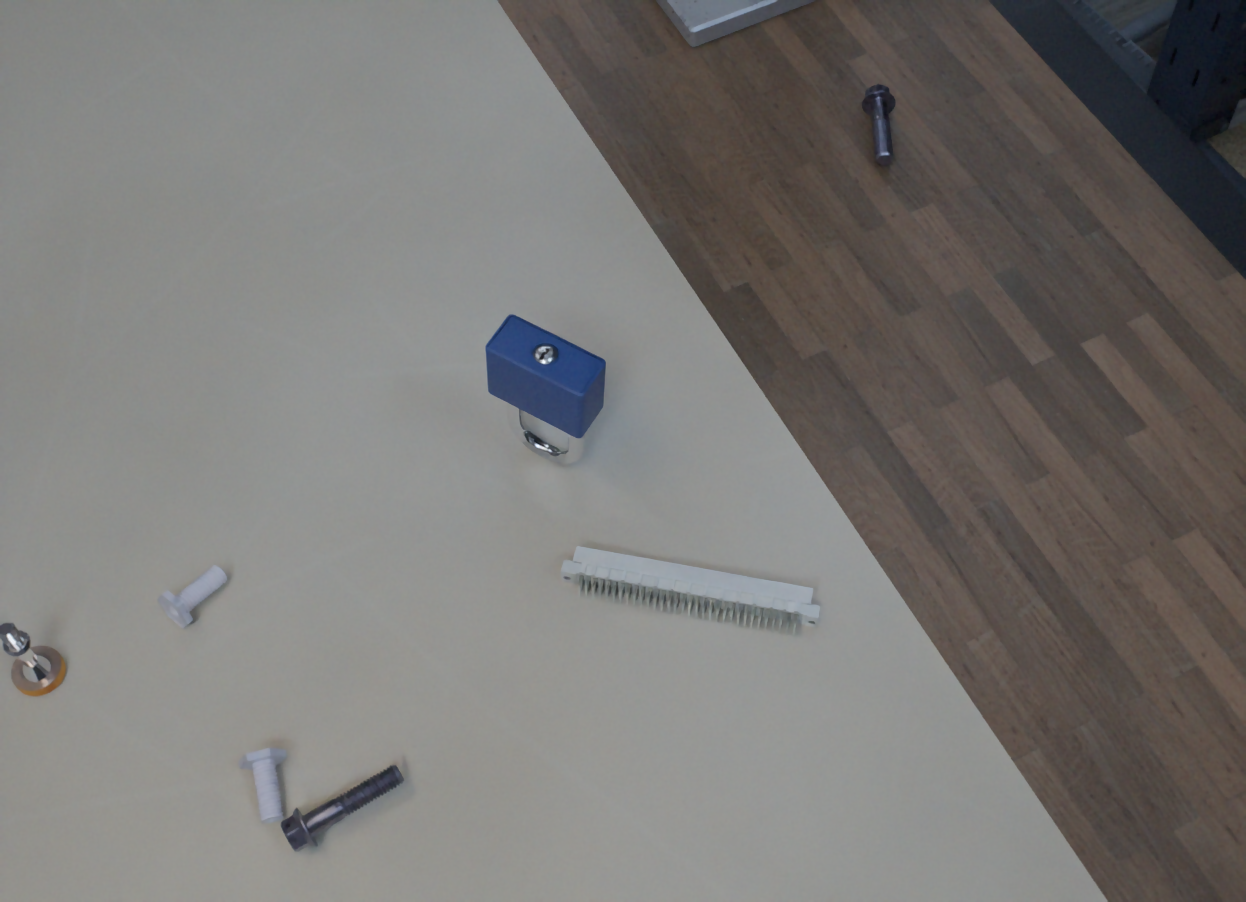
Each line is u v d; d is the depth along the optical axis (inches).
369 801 21.59
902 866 21.30
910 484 24.47
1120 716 22.39
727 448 24.86
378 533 24.20
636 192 27.73
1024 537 23.94
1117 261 26.68
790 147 28.21
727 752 22.21
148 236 27.43
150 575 23.91
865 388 25.44
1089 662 22.83
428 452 24.96
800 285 26.57
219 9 30.38
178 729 22.59
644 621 23.31
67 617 23.57
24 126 28.87
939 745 22.19
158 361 26.01
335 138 28.54
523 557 23.92
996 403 25.23
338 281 26.81
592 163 28.08
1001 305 26.25
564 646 23.13
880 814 21.69
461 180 27.94
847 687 22.69
